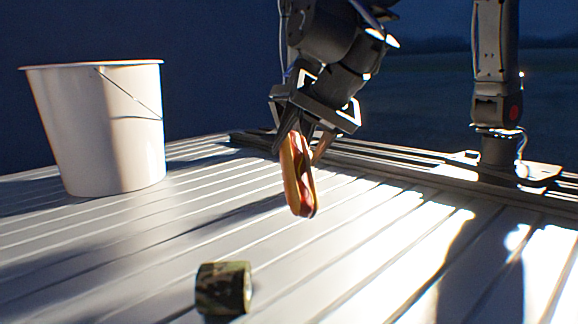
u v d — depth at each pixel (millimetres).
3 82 2710
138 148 723
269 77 4601
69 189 726
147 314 369
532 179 577
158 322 358
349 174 790
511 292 377
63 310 379
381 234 517
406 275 417
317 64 632
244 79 4329
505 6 533
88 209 656
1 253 505
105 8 3117
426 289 409
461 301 368
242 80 4311
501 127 605
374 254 465
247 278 378
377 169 776
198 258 474
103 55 3180
